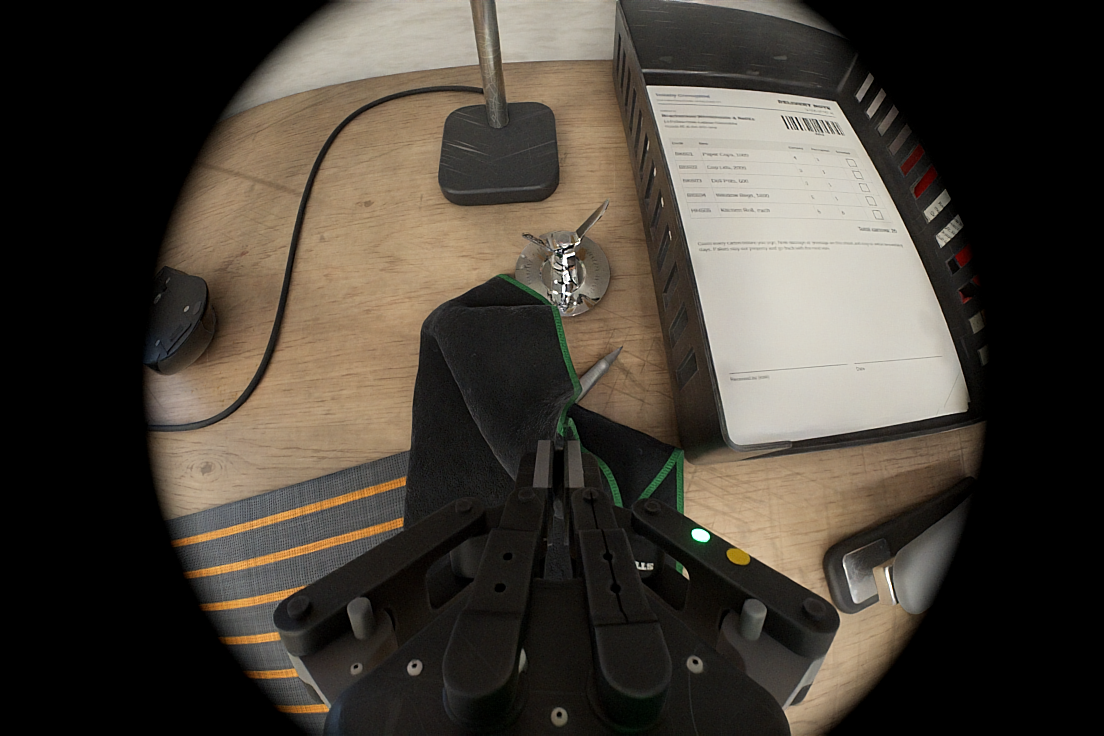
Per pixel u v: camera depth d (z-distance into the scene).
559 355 0.206
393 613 0.085
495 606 0.071
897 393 0.219
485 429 0.187
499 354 0.199
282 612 0.070
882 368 0.225
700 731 0.053
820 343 0.229
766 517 0.201
